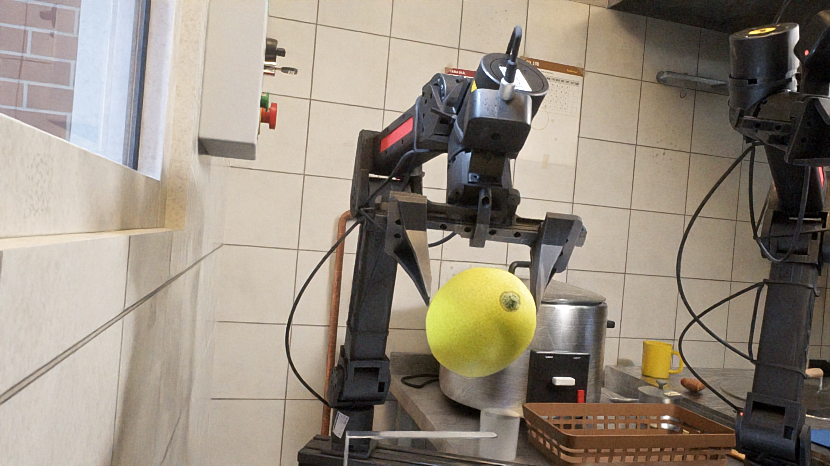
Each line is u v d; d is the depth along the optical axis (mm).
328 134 1600
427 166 1675
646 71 1853
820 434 1222
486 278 398
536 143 1760
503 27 1724
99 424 339
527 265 1415
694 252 1918
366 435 662
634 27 1838
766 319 806
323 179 1599
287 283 1582
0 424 199
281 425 1588
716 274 1943
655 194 1874
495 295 388
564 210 1791
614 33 1820
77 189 337
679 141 1892
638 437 1038
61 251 247
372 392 849
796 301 792
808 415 1377
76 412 290
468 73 1699
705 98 1913
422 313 1683
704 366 1940
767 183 1987
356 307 824
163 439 635
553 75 1769
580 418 1339
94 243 297
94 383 320
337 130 1606
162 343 568
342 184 1613
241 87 739
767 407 779
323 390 1615
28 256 211
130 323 405
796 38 594
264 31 745
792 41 591
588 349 1278
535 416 1118
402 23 1645
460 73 1692
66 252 254
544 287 431
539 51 1756
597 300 1302
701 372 1819
